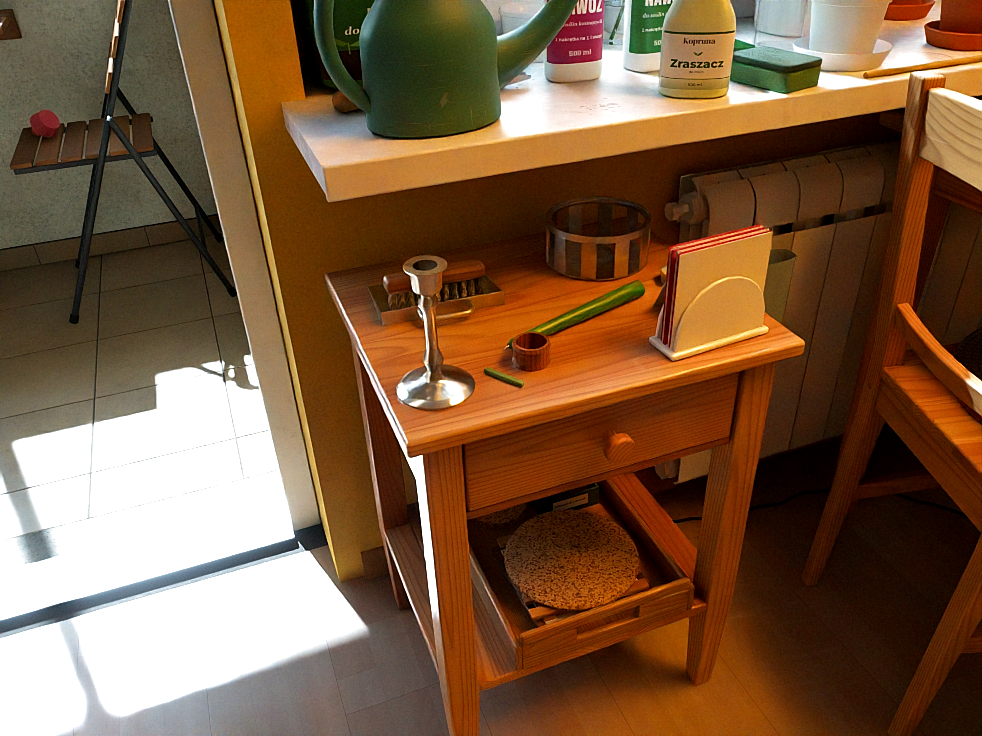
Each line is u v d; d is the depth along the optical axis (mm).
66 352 2136
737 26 1294
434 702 1236
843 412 1530
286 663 1303
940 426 1028
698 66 928
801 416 1489
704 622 1151
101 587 1442
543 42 881
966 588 994
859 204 1271
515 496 886
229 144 1150
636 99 958
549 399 817
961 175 883
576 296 998
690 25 907
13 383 2018
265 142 1011
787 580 1415
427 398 810
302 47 1120
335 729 1203
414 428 784
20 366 2084
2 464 1751
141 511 1614
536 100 967
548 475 888
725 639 1316
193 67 1084
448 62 819
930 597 1374
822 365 1437
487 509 886
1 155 2408
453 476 831
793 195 1216
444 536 870
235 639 1345
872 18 1009
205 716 1228
